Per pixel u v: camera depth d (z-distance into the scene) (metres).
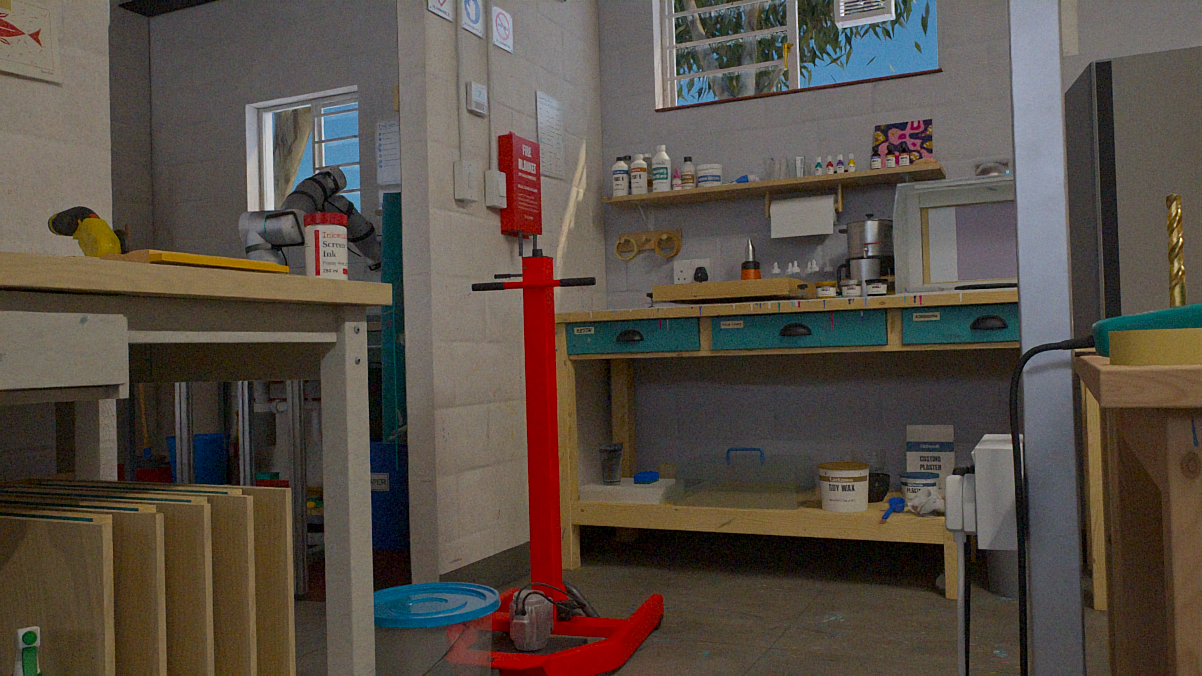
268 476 4.445
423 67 2.903
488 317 3.159
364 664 1.571
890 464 3.537
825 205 3.501
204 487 1.567
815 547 3.657
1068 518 0.970
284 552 1.495
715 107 3.825
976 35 3.421
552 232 3.590
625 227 3.987
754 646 2.467
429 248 2.891
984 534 0.957
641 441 3.957
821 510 3.083
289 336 1.468
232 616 1.434
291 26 4.751
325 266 1.542
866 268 3.210
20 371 1.063
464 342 3.036
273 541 1.505
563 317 3.362
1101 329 0.865
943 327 2.875
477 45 3.156
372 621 1.593
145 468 4.615
